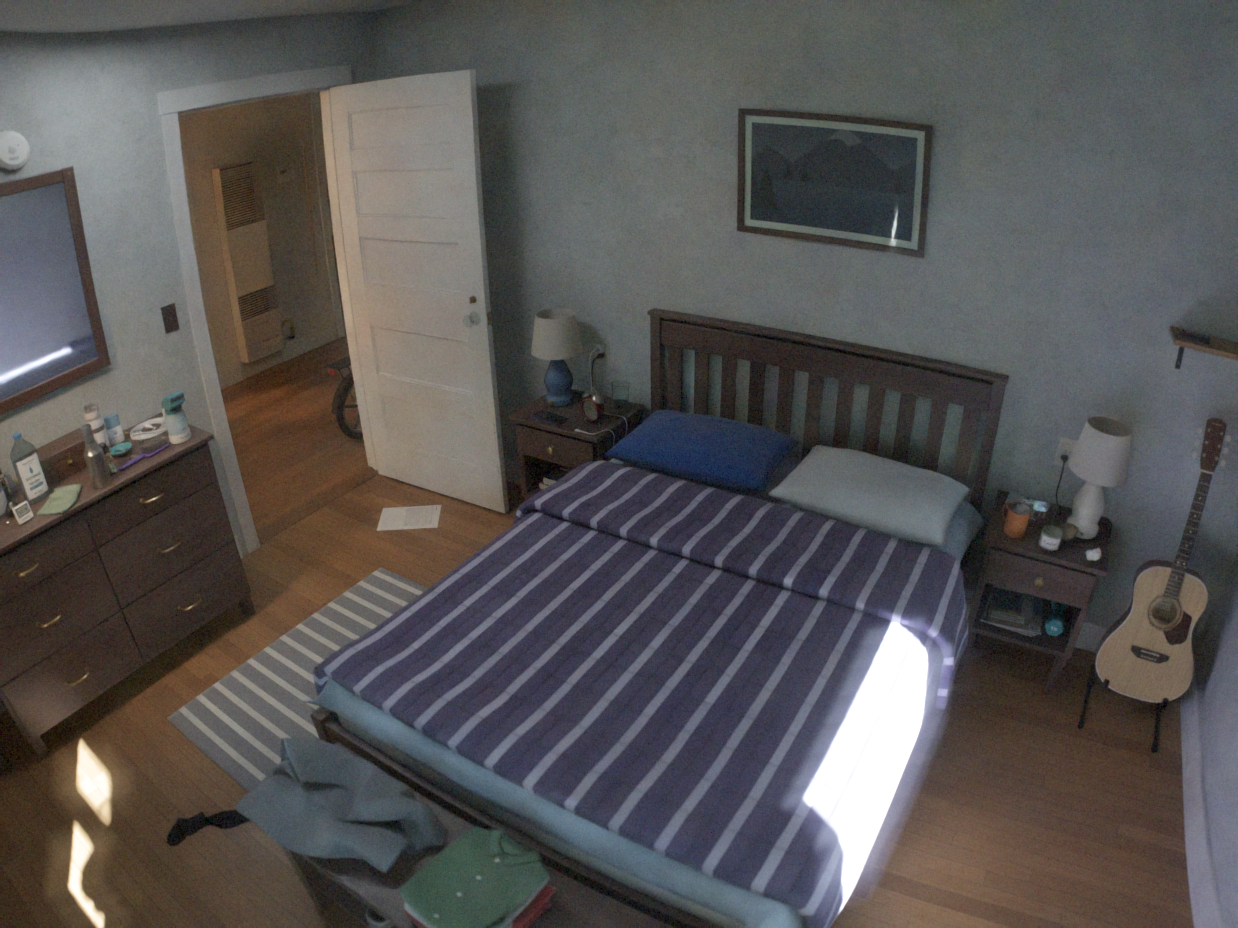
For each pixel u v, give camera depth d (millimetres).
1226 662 2031
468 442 3695
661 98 2761
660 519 2532
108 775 2216
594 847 1574
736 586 2267
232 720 2518
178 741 2405
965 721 2457
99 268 2507
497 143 3235
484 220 3452
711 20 2518
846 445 2919
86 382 2578
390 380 3779
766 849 1449
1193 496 2251
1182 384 2144
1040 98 2047
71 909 1746
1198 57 1734
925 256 2501
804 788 1604
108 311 2592
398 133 3129
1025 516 2333
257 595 3199
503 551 2463
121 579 2453
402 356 3682
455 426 3695
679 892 1489
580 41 2819
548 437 3262
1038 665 2661
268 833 1585
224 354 5359
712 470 2758
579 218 3185
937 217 2419
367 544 3557
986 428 2568
